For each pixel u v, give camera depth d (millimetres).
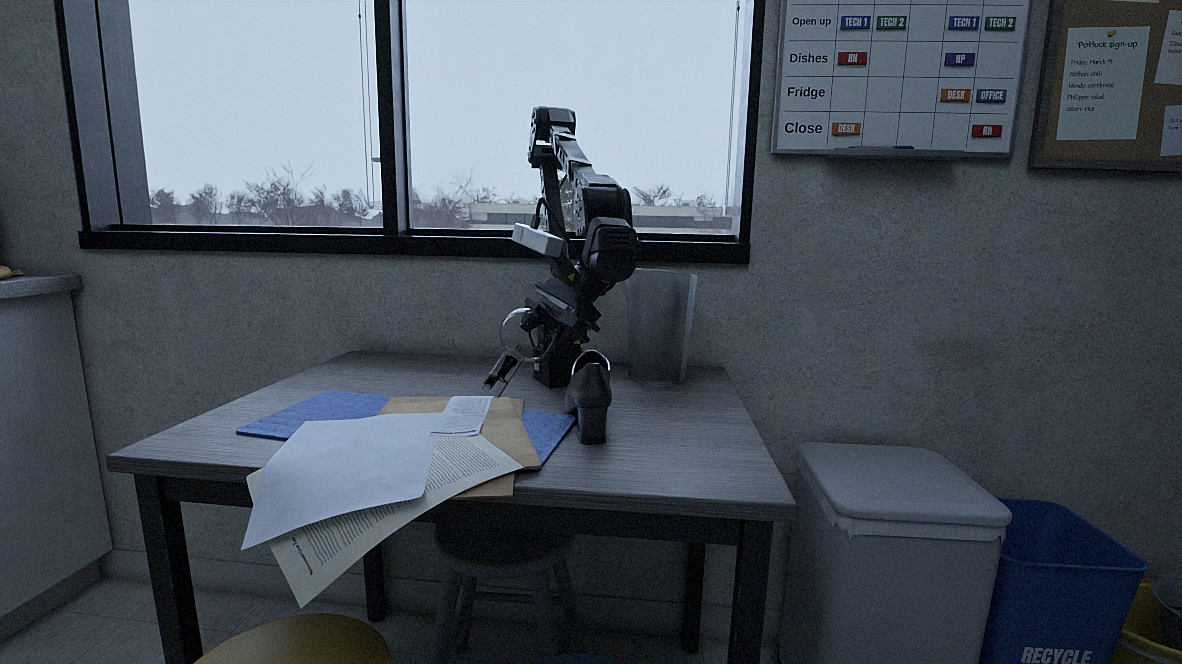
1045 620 1020
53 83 1328
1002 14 1083
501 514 713
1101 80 1084
